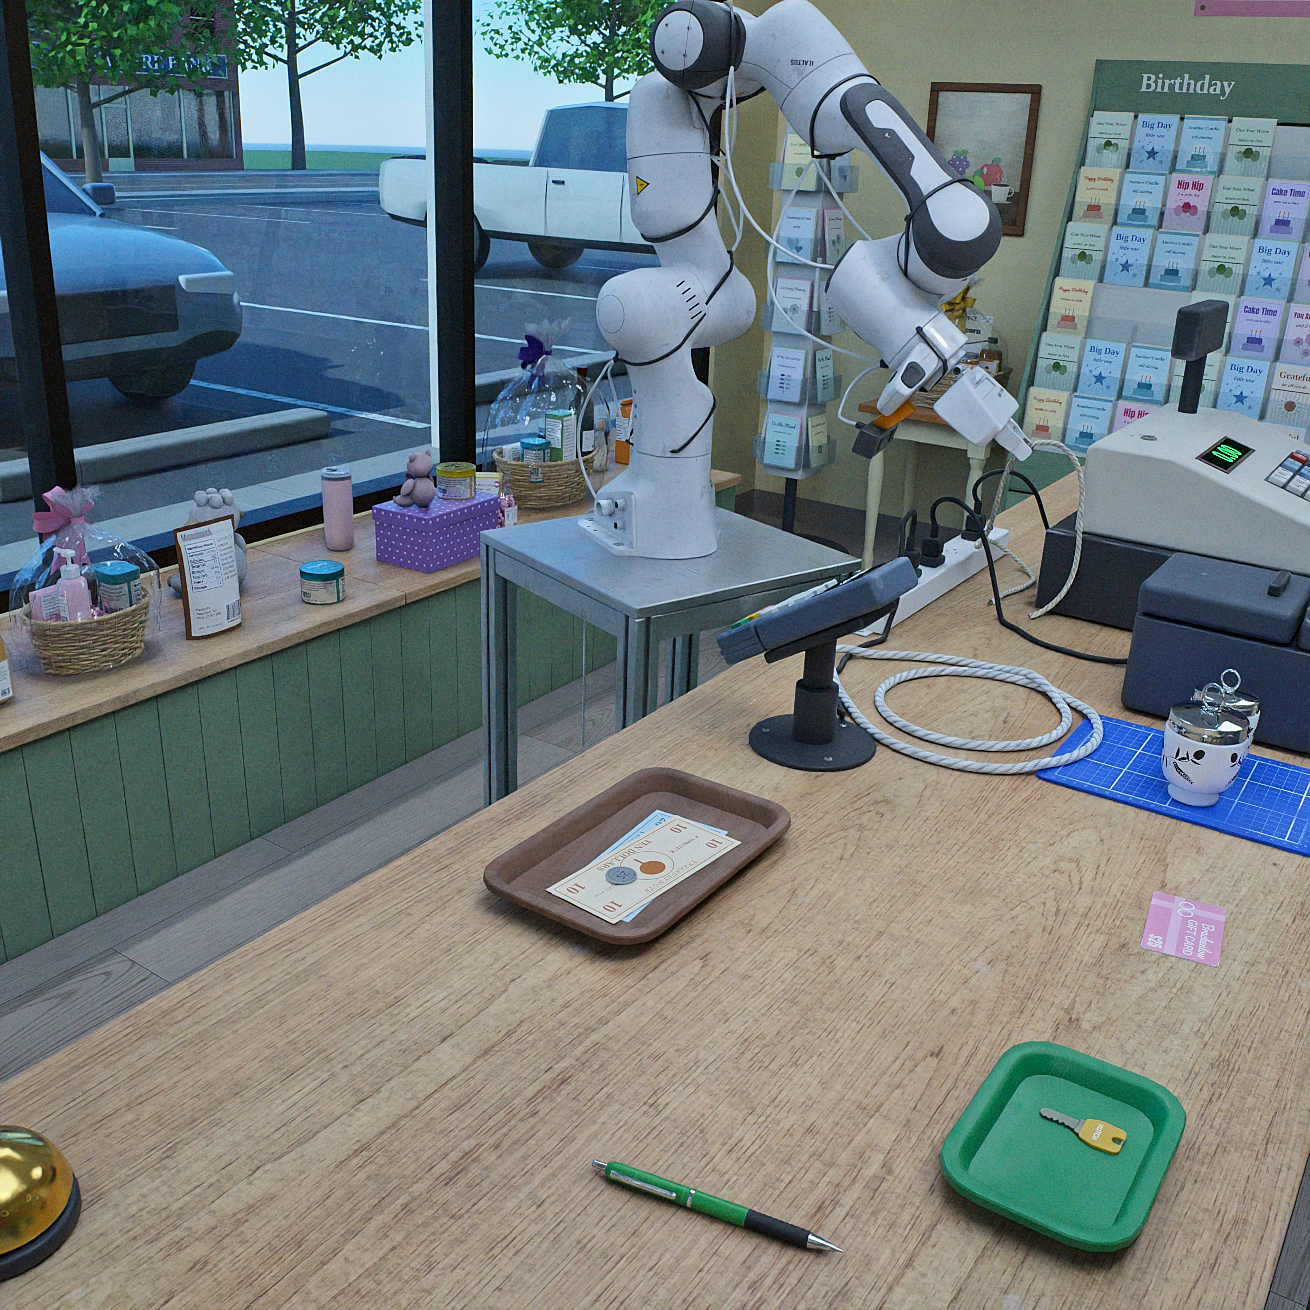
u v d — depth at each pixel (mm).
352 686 2946
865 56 4633
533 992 847
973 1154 710
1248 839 1072
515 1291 623
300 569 2886
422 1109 740
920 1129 739
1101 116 4151
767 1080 775
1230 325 3968
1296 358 3862
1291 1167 716
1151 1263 650
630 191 1684
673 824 1054
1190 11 4001
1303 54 3861
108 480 5593
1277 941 931
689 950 899
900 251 1515
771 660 1175
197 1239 643
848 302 1509
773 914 945
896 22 4534
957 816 1095
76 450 5568
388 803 2980
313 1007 823
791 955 897
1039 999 859
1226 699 1153
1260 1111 760
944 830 1071
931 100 4526
